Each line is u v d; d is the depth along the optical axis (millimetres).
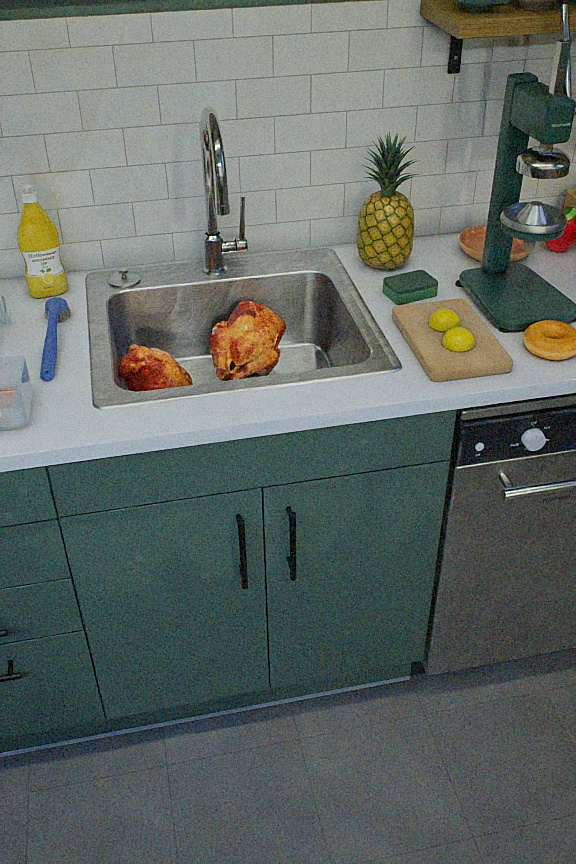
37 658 1660
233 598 1676
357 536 1646
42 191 1699
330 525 1613
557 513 1712
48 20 1522
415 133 1791
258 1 1584
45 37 1537
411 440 1529
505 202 1635
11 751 1915
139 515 1498
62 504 1447
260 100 1683
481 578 1783
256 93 1674
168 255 1836
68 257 1791
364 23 1639
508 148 1573
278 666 1834
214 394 1442
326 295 1810
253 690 1865
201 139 1631
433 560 1735
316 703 2021
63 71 1577
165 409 1411
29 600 1564
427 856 1732
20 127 1619
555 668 2094
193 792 1846
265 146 1740
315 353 1865
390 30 1657
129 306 1759
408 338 1557
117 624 1651
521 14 1513
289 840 1760
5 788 1857
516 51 1733
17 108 1598
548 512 1704
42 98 1597
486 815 1799
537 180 1917
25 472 1392
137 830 1780
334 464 1524
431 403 1435
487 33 1499
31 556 1502
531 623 1915
